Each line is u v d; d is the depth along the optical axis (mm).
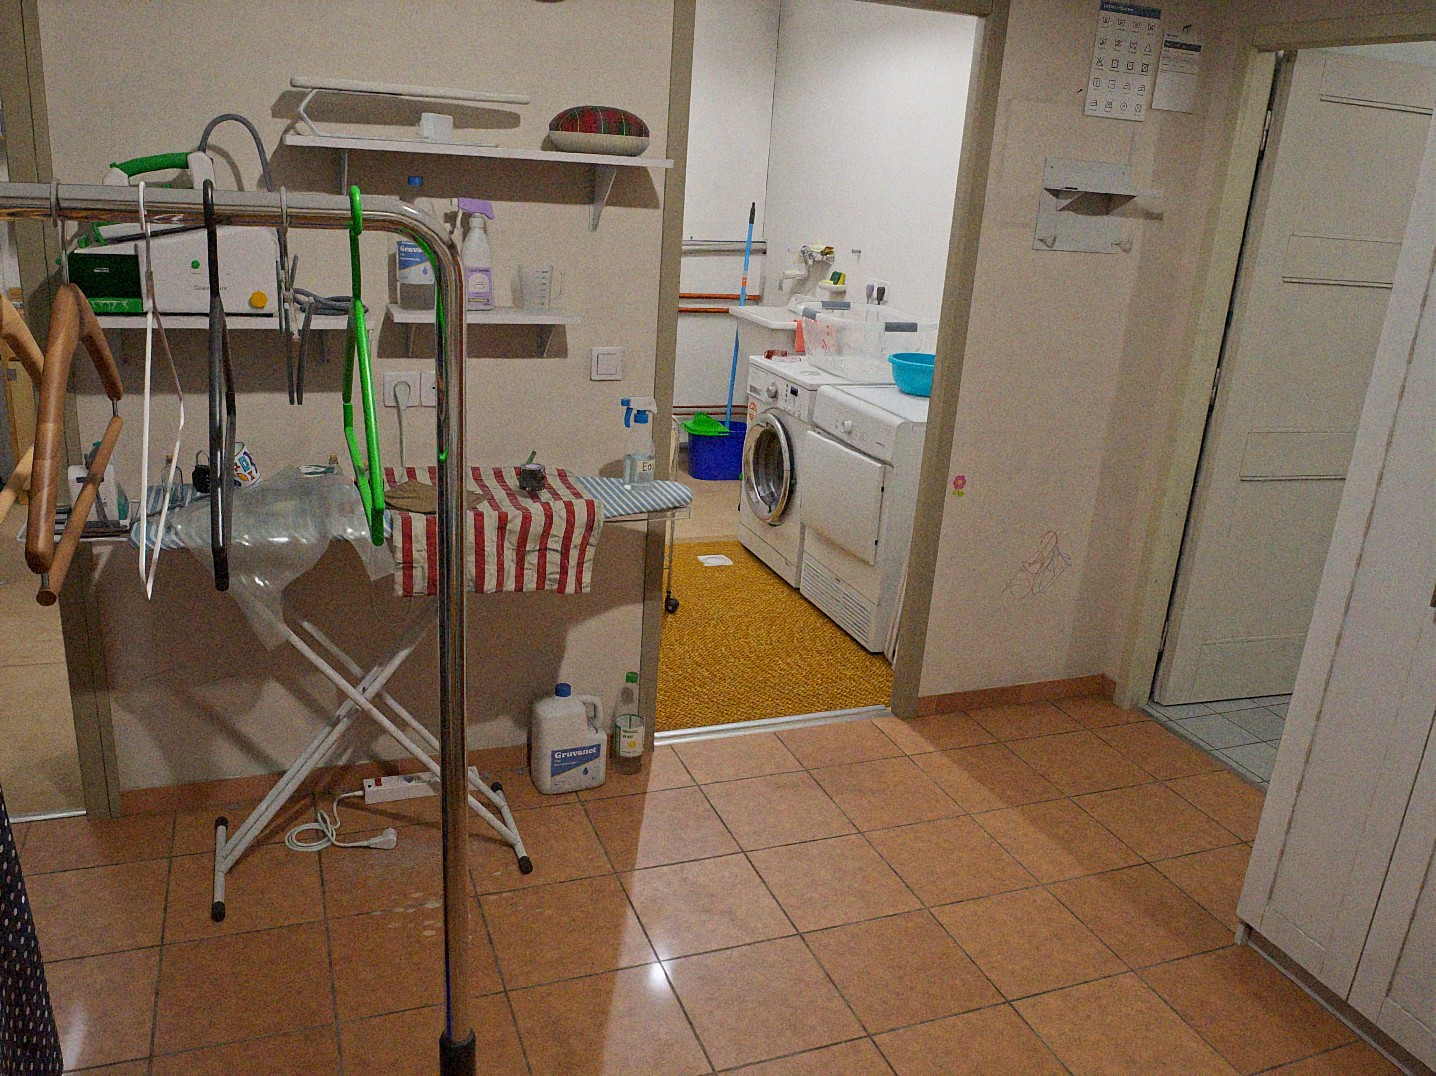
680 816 2961
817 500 4186
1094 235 3262
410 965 2349
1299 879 2407
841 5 5269
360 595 2826
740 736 3398
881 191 5032
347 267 2571
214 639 2730
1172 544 3585
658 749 3290
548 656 3068
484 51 2528
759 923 2562
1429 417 2077
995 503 3446
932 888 2732
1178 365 3433
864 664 3945
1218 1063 2228
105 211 767
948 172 4536
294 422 2637
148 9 2273
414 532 2306
